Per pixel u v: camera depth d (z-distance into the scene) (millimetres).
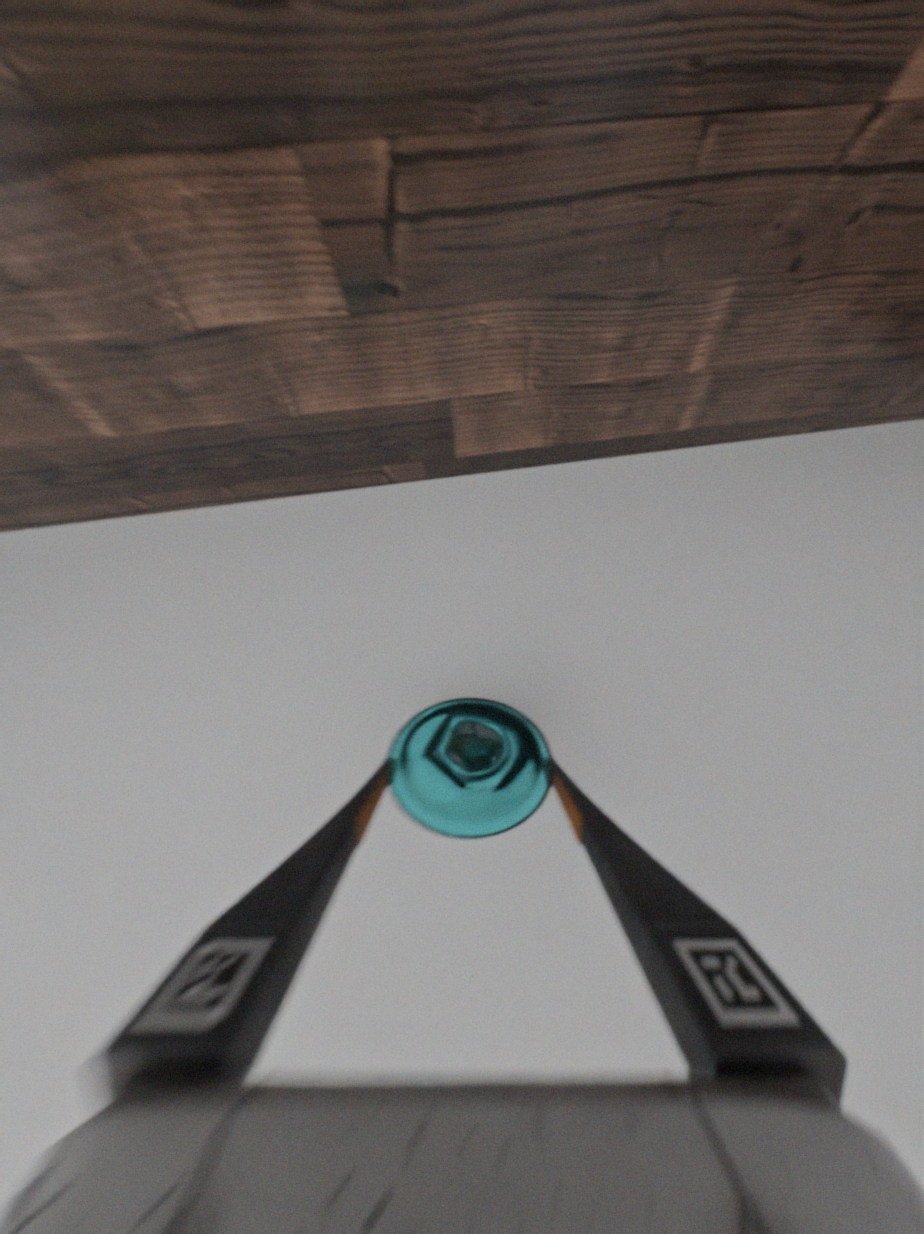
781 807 229
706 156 176
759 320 263
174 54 130
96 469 300
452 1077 55
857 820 225
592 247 205
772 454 387
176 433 279
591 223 194
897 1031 181
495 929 203
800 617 293
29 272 179
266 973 67
